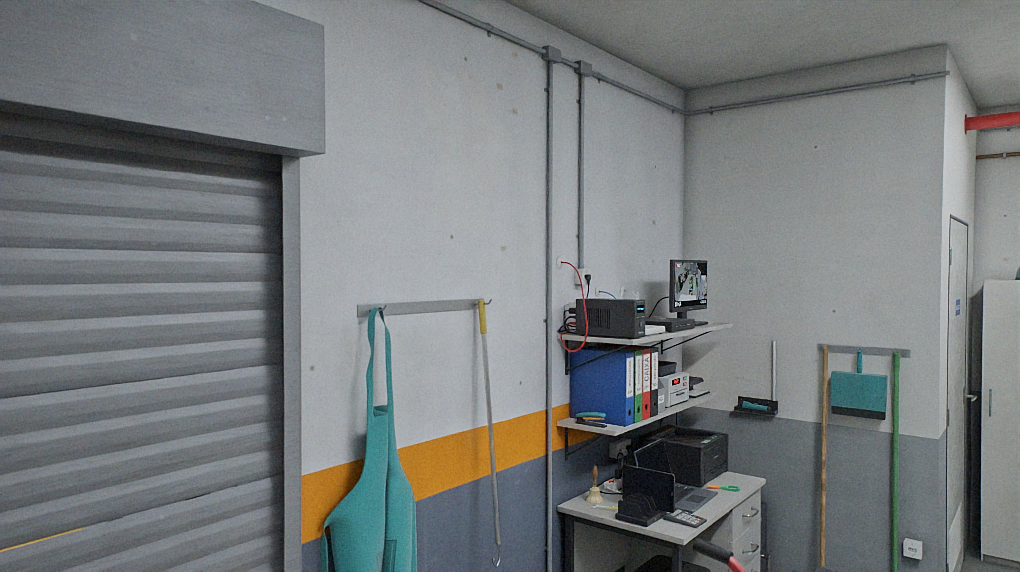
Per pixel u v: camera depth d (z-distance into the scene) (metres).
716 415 3.995
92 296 1.540
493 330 2.700
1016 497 4.197
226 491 1.784
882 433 3.468
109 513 1.570
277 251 1.917
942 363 3.400
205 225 1.753
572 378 3.121
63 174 1.504
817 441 3.658
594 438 3.326
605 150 3.363
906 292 3.391
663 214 3.886
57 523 1.489
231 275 1.798
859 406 3.447
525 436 2.880
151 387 1.636
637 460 3.124
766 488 3.828
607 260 3.397
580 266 3.165
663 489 2.923
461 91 2.529
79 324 1.524
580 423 3.003
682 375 3.464
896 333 3.421
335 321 2.096
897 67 3.399
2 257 1.411
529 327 2.890
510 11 2.751
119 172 1.588
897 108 3.401
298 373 1.896
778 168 3.753
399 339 2.306
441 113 2.448
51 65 1.323
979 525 4.650
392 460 2.175
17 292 1.433
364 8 2.167
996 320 4.235
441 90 2.446
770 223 3.784
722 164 3.944
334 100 2.081
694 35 3.121
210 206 1.758
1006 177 4.521
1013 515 4.209
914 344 3.375
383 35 2.230
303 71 1.760
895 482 3.381
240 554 1.813
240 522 1.813
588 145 3.237
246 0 1.635
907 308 3.390
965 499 4.394
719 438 3.488
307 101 1.771
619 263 3.494
